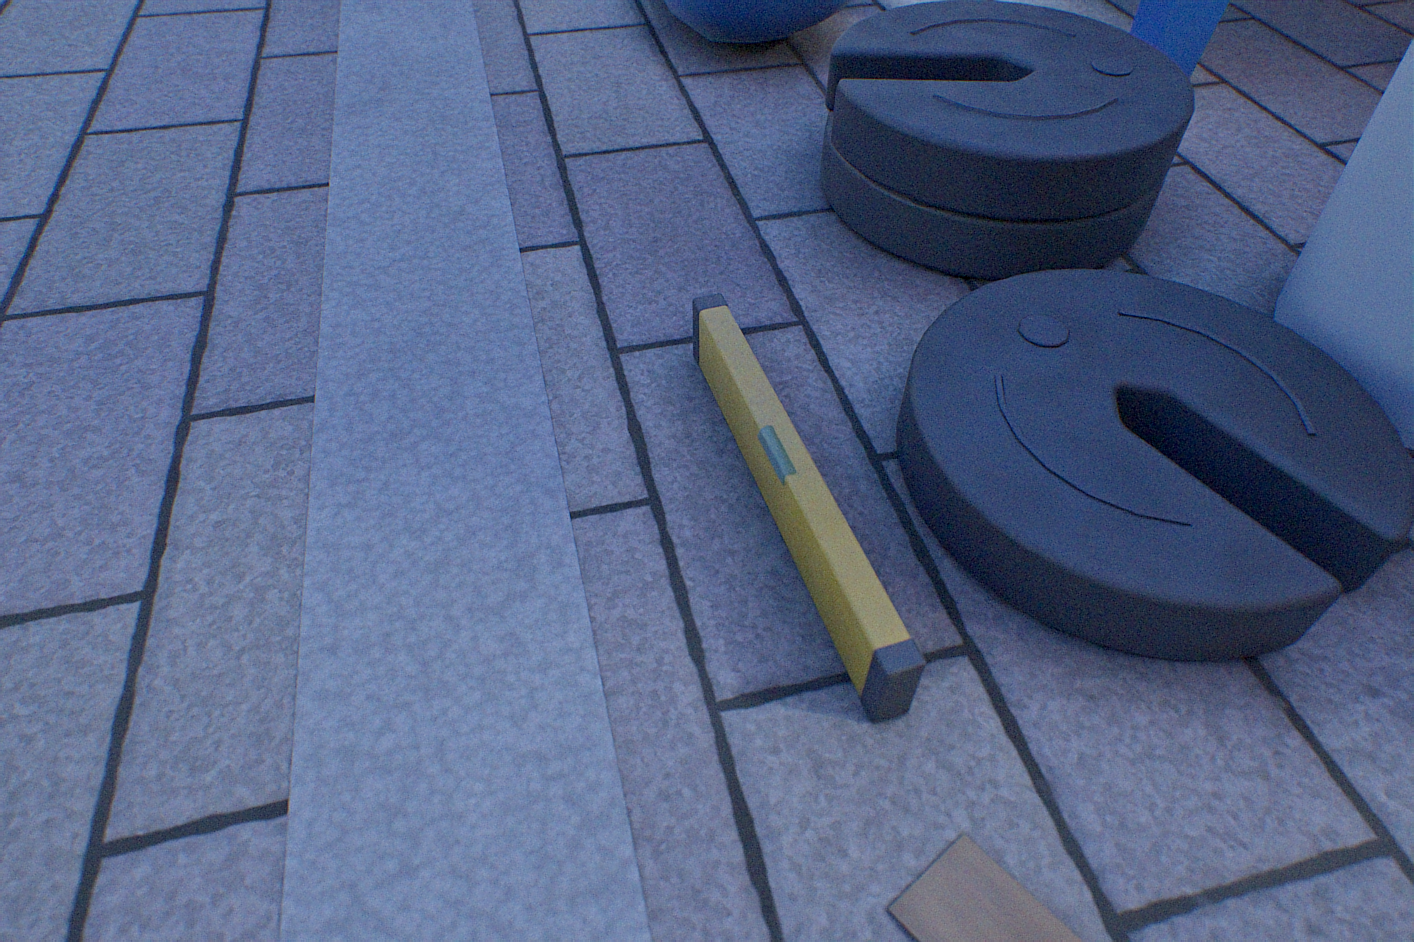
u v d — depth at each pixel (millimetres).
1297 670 368
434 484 430
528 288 538
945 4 613
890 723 350
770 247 571
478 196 606
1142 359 431
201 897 303
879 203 544
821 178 611
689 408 469
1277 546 354
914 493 415
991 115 502
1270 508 400
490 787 330
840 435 457
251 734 343
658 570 398
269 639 372
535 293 535
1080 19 598
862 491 431
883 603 340
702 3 711
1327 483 377
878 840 319
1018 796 330
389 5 831
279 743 341
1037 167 478
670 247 569
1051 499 369
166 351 495
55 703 351
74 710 349
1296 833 323
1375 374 445
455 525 413
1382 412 408
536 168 634
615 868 311
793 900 305
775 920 300
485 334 507
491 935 296
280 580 392
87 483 428
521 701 353
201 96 702
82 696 353
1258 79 749
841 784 333
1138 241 582
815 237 579
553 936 296
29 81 713
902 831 321
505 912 301
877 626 333
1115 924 301
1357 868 315
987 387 415
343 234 574
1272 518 401
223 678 359
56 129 662
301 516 416
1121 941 297
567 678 361
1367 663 371
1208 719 352
